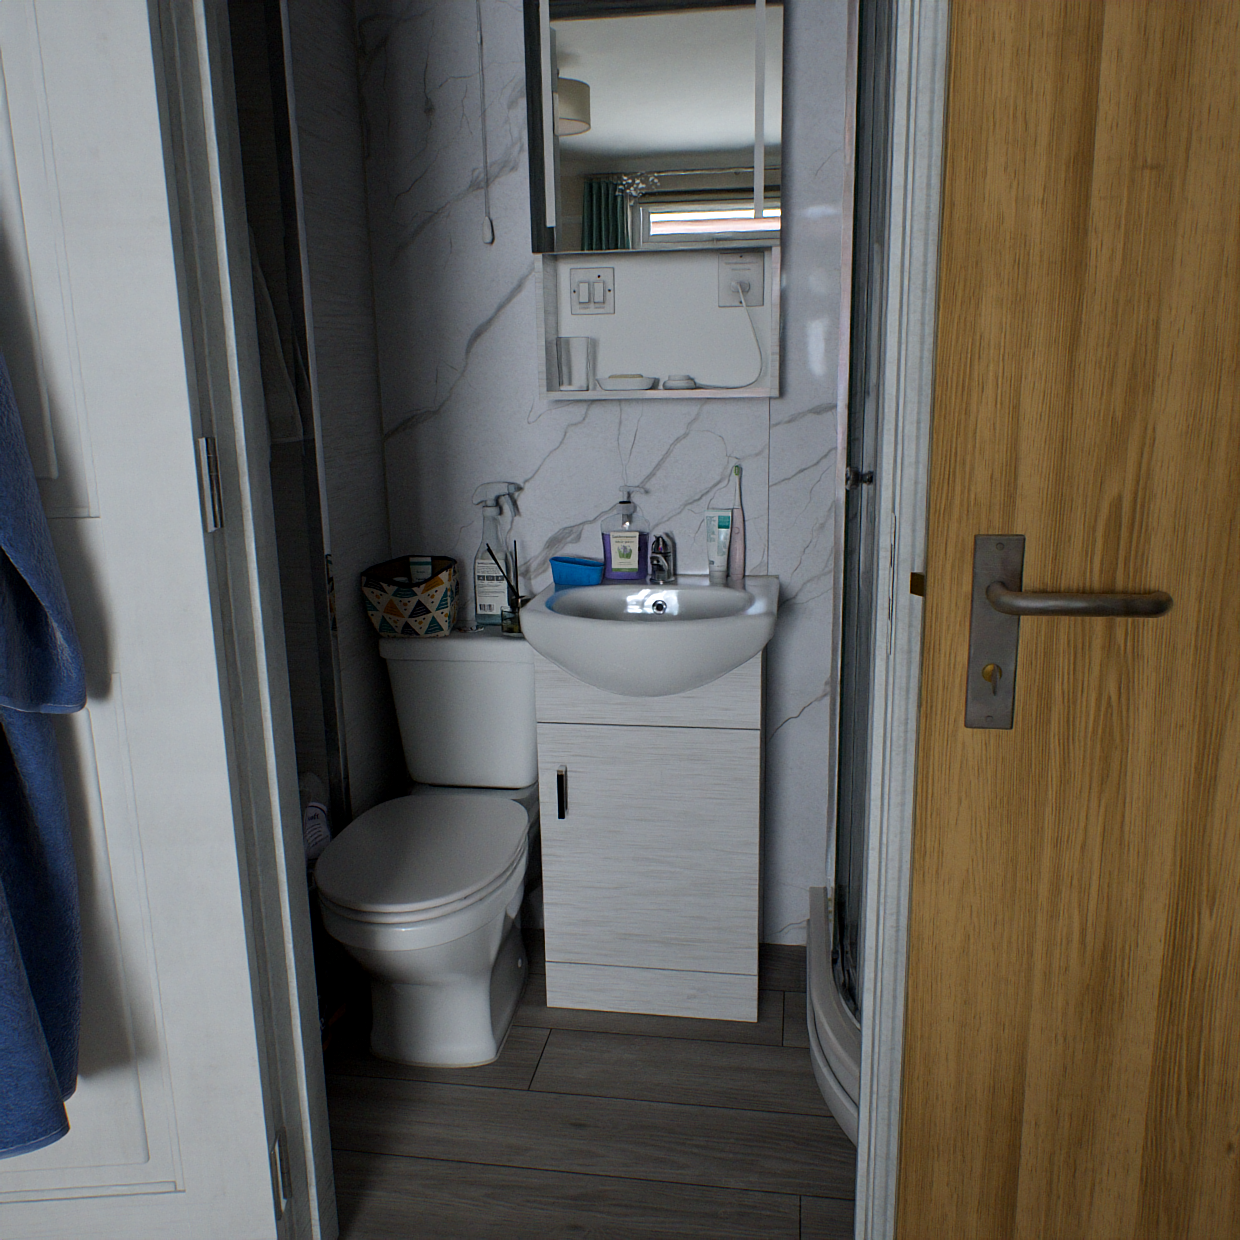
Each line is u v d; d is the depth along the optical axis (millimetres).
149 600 1187
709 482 2165
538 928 2449
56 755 1179
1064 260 889
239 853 1269
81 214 1096
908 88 1054
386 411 2234
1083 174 872
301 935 1414
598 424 2173
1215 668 937
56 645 1134
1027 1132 1068
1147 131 857
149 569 1179
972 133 880
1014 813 999
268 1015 1363
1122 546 929
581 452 2191
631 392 2024
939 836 1017
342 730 2079
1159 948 1002
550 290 2065
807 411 2105
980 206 891
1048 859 1003
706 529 2127
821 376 2086
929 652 981
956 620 970
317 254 1938
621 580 2174
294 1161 1433
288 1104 1413
